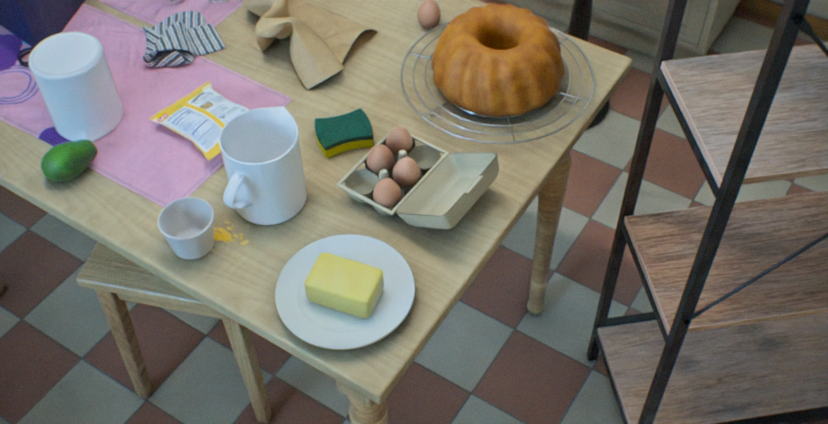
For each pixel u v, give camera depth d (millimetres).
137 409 2064
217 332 2194
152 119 1541
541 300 2180
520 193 1462
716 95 1412
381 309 1311
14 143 1536
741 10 2980
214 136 1493
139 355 1978
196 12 1751
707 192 2476
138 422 2043
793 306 1615
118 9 1765
